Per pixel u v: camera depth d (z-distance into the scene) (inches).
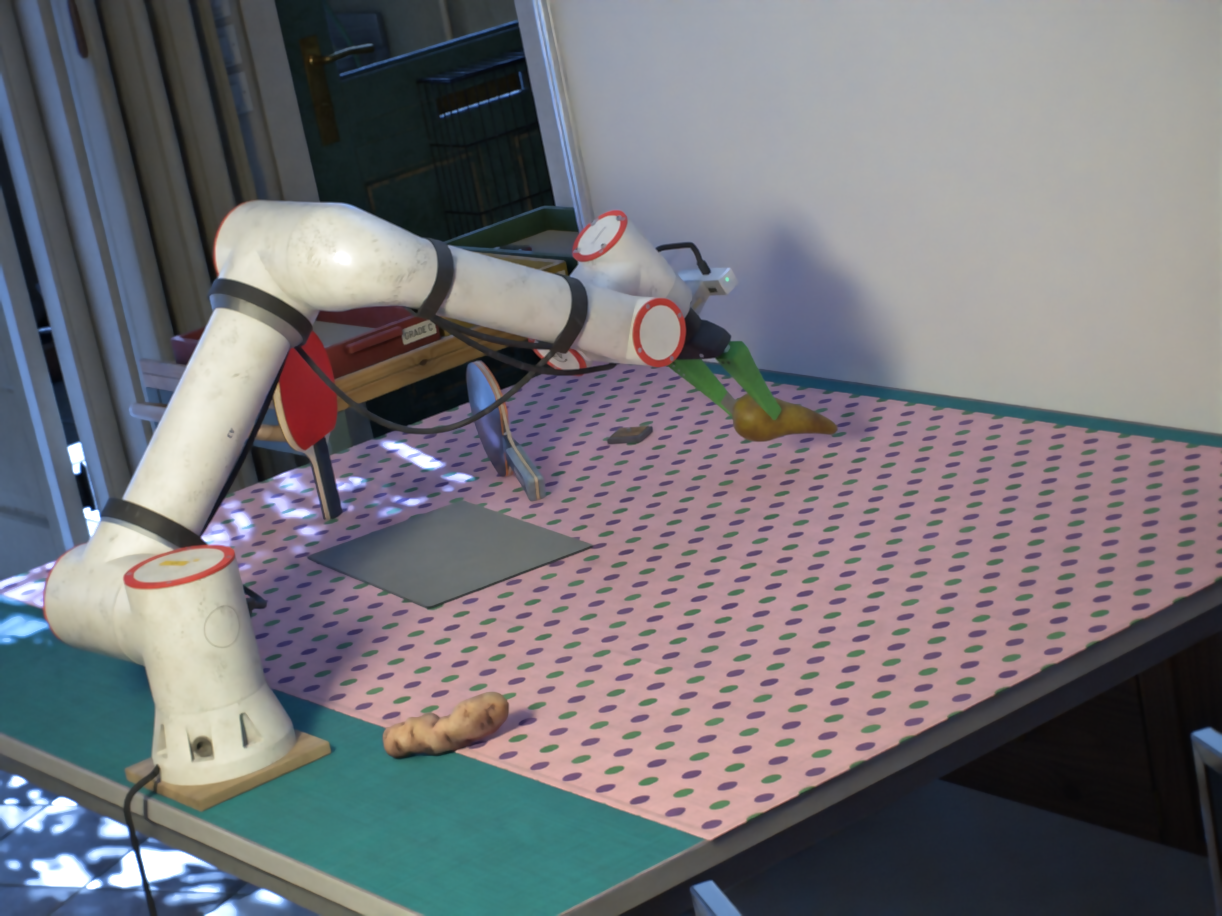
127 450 243.05
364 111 249.87
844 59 151.14
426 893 106.19
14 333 241.91
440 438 164.21
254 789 119.15
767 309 163.02
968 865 150.58
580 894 103.58
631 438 155.87
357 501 155.51
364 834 112.50
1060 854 149.74
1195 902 141.92
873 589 127.36
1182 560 123.46
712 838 105.86
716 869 106.76
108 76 227.20
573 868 105.80
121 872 195.13
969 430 146.59
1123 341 141.67
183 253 232.80
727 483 145.96
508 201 260.15
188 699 118.79
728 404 145.47
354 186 250.00
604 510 145.64
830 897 150.14
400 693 126.39
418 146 253.64
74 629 123.18
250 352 125.57
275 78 243.21
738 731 114.97
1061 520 131.17
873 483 141.46
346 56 245.27
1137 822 158.19
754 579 131.58
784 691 118.05
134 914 188.10
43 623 145.90
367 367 180.31
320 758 121.02
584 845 107.54
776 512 140.09
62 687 135.97
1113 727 157.21
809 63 153.43
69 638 124.21
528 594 135.64
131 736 127.90
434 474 157.57
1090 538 128.21
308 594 141.97
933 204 149.32
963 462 141.87
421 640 132.41
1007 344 148.31
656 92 164.65
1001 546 129.44
